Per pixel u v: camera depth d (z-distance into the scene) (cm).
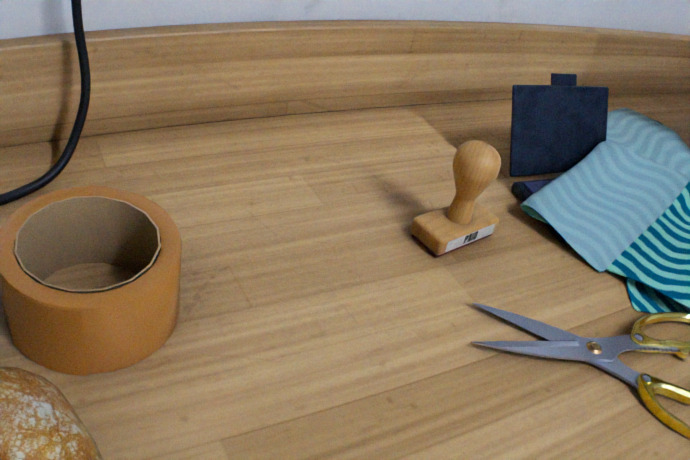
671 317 45.1
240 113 55.7
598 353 40.6
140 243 38.0
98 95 48.4
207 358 35.7
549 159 56.4
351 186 51.4
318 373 36.5
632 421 37.5
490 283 45.4
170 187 47.0
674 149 63.0
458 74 64.7
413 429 34.6
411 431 34.5
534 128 54.9
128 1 47.0
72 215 37.0
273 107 56.9
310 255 44.1
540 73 70.1
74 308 30.3
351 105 60.8
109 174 46.8
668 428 37.5
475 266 46.5
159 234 35.5
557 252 49.8
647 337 42.5
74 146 44.6
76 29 42.4
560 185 53.4
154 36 47.8
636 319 45.3
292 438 32.8
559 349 40.4
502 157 59.8
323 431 33.5
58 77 45.9
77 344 31.5
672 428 37.3
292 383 35.6
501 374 38.9
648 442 36.4
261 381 35.3
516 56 66.9
